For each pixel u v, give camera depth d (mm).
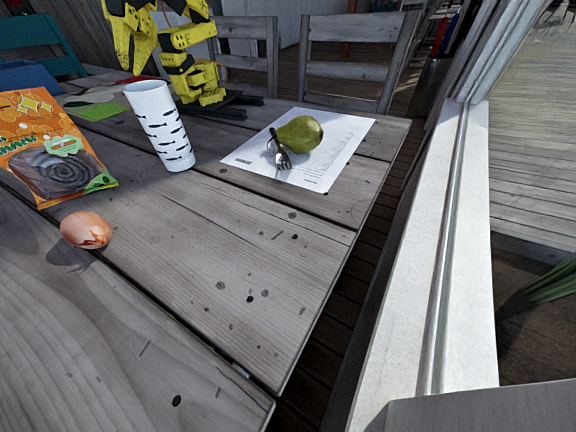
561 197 1337
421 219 496
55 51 1807
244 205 309
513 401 122
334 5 6535
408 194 1043
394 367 309
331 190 320
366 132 439
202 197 326
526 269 615
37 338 200
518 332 511
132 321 204
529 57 3290
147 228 288
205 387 167
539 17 5101
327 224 276
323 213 289
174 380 171
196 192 336
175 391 166
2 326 209
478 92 884
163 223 293
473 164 629
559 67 2900
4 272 251
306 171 356
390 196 1426
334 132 446
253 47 4409
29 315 215
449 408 168
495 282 593
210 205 313
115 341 193
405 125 452
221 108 523
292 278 228
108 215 310
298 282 224
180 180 360
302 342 186
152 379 172
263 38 930
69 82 815
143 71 3267
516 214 1264
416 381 297
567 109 2100
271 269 236
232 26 976
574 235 1149
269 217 290
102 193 346
